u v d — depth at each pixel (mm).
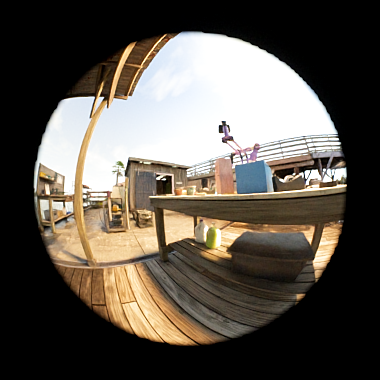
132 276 652
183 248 986
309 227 923
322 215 100
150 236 1850
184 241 1179
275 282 266
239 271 488
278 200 240
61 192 1347
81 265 425
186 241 1168
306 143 2249
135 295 411
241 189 396
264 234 635
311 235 679
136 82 845
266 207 272
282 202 228
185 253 879
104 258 782
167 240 1712
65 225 1084
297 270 191
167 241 1668
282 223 220
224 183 525
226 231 2021
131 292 430
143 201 4611
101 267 593
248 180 370
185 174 6563
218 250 904
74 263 359
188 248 984
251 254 432
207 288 582
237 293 447
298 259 206
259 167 328
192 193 781
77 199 582
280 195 230
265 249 430
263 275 356
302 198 172
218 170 551
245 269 459
